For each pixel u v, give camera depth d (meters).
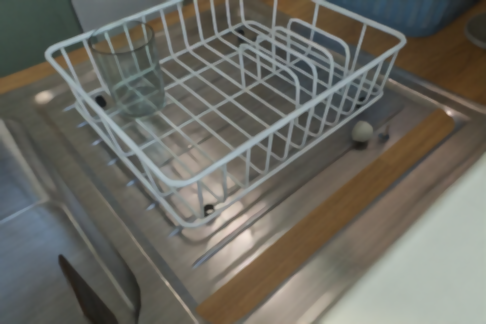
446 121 0.476
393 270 0.146
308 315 0.318
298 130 0.482
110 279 0.530
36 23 1.596
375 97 0.489
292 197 0.410
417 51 0.583
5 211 0.598
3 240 0.580
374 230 0.372
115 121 0.506
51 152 0.462
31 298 0.517
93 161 0.458
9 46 1.579
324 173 0.432
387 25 0.624
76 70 0.579
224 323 0.320
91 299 0.387
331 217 0.387
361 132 0.446
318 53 0.599
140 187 0.428
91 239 0.537
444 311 0.135
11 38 1.568
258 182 0.401
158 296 0.335
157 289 0.339
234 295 0.335
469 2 0.641
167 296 0.335
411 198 0.396
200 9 0.705
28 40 1.611
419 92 0.513
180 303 0.330
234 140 0.474
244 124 0.493
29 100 0.533
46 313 0.502
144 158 0.326
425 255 0.149
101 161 0.457
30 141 0.528
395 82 0.530
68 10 1.640
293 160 0.447
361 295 0.139
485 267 0.146
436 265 0.146
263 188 0.420
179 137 0.481
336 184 0.420
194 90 0.543
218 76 0.563
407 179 0.413
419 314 0.134
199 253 0.369
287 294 0.332
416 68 0.554
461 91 0.514
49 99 0.542
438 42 0.597
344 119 0.463
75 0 1.620
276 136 0.476
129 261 0.359
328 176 0.428
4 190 0.579
